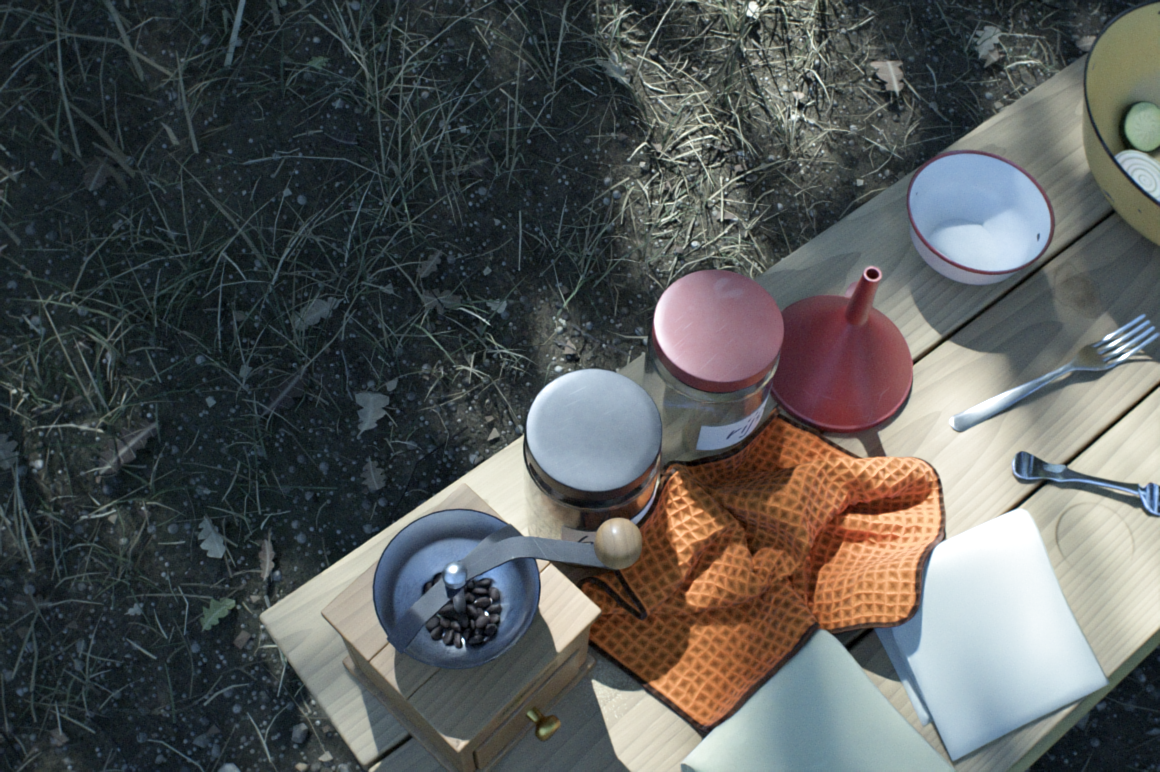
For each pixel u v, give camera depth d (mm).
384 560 736
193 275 1427
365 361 1496
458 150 1552
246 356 1449
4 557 1359
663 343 831
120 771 1336
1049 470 937
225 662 1390
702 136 1657
